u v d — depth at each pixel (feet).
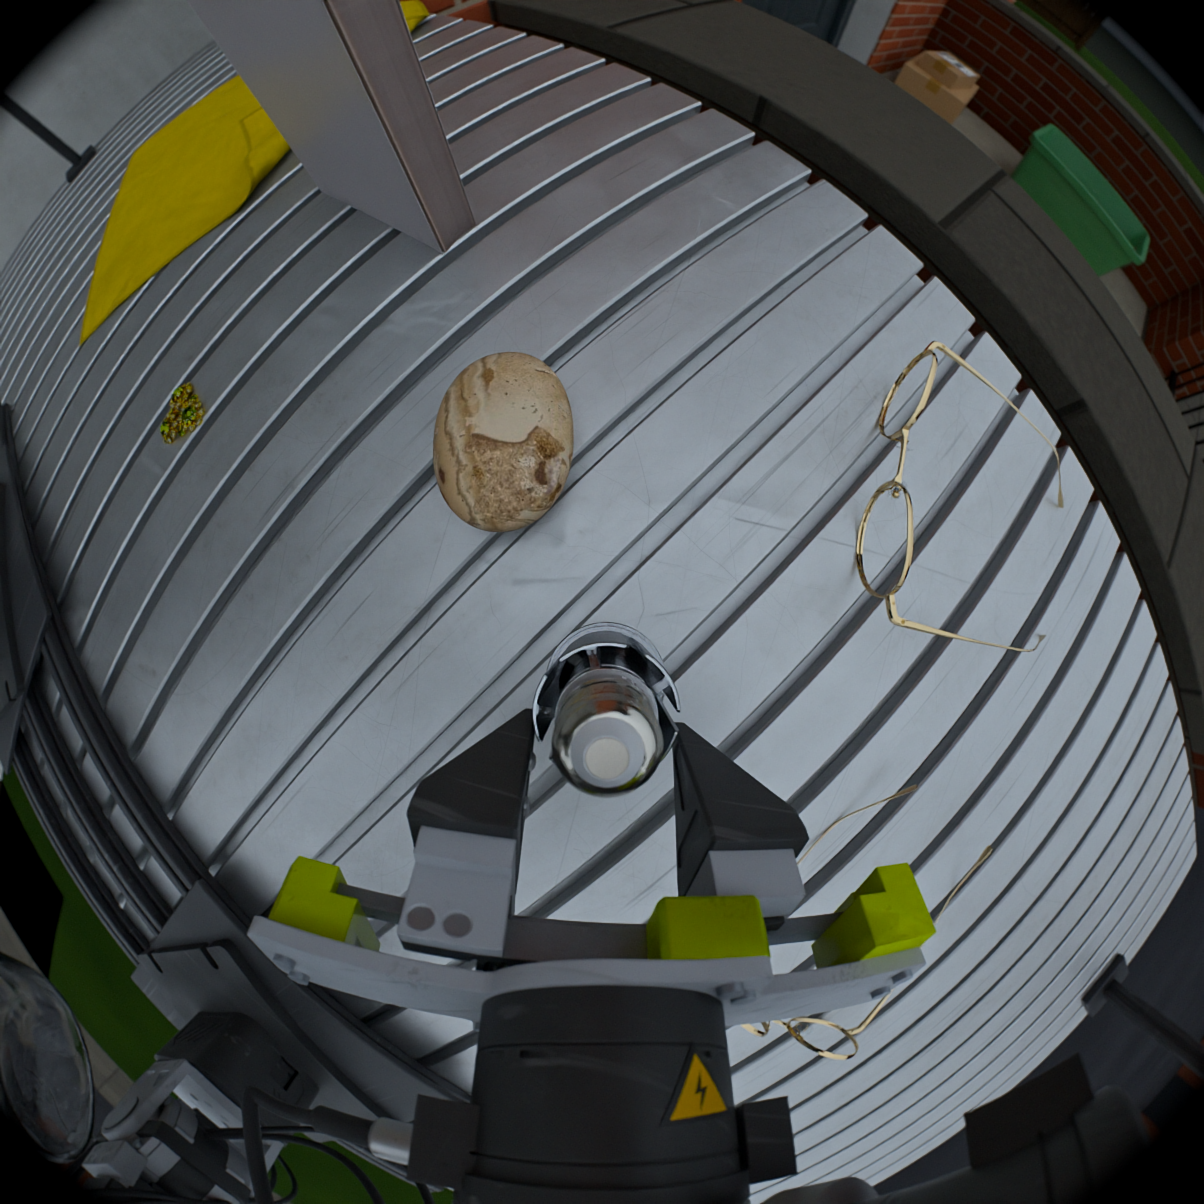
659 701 0.638
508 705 0.711
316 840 0.718
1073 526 0.687
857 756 0.698
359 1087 0.630
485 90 0.717
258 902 0.722
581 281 0.710
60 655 0.680
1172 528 0.986
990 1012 0.683
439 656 0.713
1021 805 0.713
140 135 0.755
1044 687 0.689
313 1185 3.332
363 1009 0.717
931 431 0.696
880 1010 0.710
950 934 0.690
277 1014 0.608
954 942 0.710
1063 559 0.715
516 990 0.255
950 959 0.689
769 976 0.250
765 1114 0.192
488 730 0.711
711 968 0.255
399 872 0.714
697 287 0.706
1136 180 1.725
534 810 0.711
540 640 0.749
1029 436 0.690
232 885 0.723
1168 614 1.069
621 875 0.706
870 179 1.068
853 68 1.017
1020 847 0.687
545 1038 0.217
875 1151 0.684
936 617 0.696
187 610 0.725
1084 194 2.106
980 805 0.691
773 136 1.180
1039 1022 0.675
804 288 0.702
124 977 3.382
